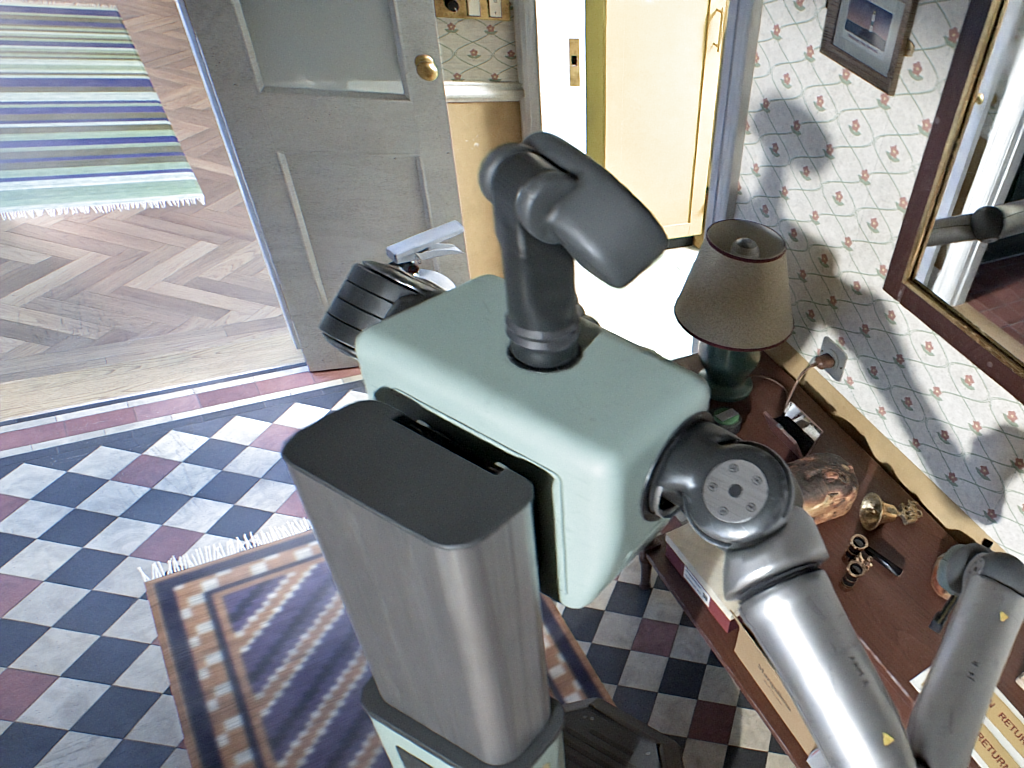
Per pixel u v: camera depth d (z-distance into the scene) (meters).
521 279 0.631
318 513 0.628
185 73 3.596
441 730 0.843
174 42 3.796
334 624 1.823
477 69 2.235
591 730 1.549
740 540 0.699
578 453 0.642
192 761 1.542
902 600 1.326
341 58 1.891
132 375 2.214
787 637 0.681
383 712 0.858
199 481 2.018
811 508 1.353
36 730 1.513
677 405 0.718
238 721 1.615
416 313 0.713
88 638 1.663
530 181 0.574
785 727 1.728
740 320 1.403
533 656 0.773
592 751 1.520
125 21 3.827
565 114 2.401
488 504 0.612
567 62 2.301
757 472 0.711
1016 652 1.306
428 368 0.667
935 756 0.690
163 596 1.767
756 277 1.372
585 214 0.592
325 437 0.619
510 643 0.712
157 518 1.910
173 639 1.703
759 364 1.732
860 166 1.360
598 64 2.745
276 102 1.875
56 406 2.071
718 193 1.705
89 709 1.564
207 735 1.580
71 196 2.726
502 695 0.753
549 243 0.608
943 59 1.152
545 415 0.657
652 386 0.722
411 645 0.722
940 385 1.383
